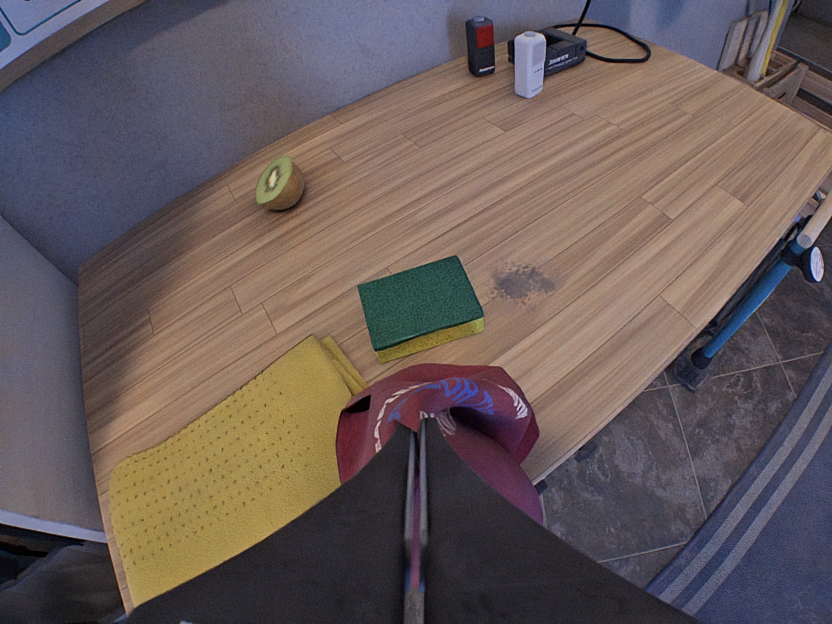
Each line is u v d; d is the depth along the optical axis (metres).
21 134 0.311
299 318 0.330
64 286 0.422
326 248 0.368
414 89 0.511
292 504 0.225
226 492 0.236
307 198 0.415
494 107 0.458
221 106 0.428
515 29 0.566
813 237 0.472
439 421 0.141
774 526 0.720
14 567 0.312
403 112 0.480
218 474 0.243
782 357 0.950
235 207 0.431
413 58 0.519
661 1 0.677
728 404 0.923
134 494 0.234
